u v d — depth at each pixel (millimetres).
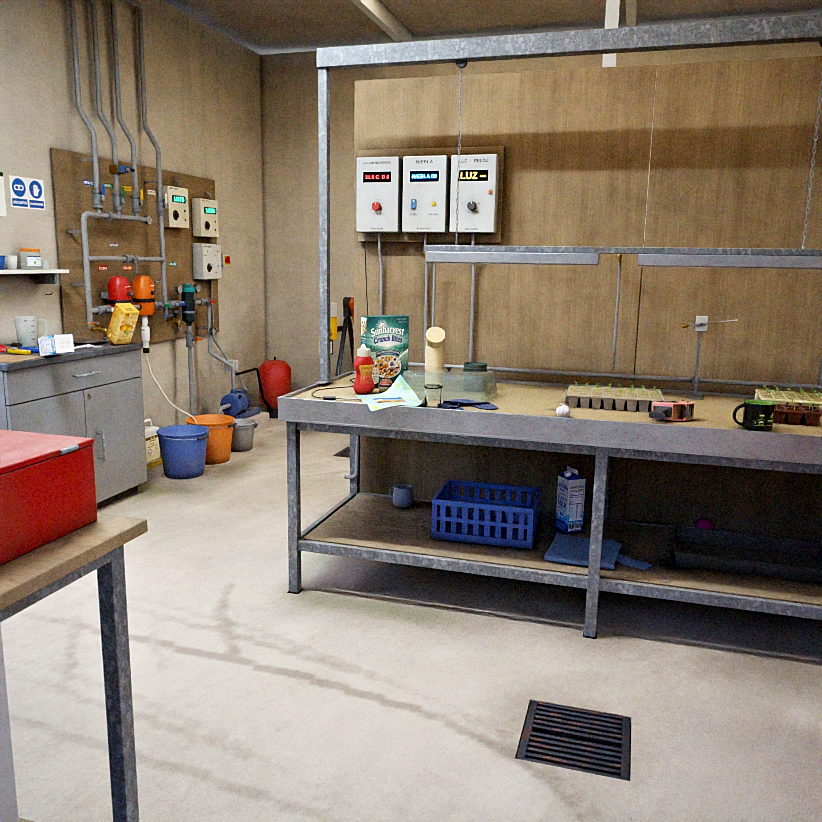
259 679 2426
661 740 2148
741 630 2807
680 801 1904
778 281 3054
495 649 2639
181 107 5385
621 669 2522
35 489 1207
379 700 2321
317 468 4899
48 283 4174
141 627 2754
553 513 3404
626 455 2588
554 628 2798
